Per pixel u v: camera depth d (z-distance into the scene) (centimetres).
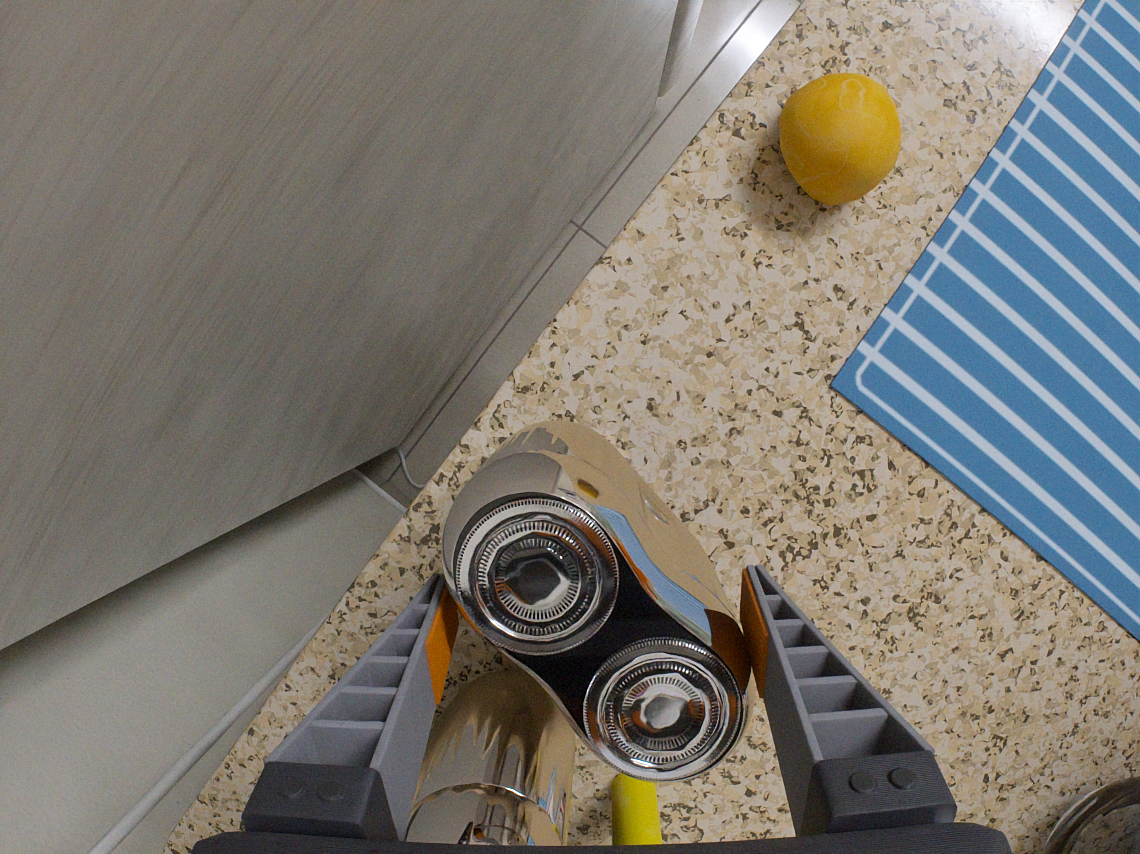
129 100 16.7
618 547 16.0
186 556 58.8
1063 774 28.3
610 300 27.3
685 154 26.7
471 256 62.3
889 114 23.0
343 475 98.5
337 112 26.6
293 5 19.7
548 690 16.5
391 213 39.1
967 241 26.3
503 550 15.9
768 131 26.4
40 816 30.4
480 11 30.7
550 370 27.7
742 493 27.8
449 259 56.6
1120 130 25.5
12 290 17.2
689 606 16.6
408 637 16.2
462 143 41.0
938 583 27.7
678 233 27.0
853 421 27.3
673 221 26.9
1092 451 26.8
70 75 14.3
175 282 24.6
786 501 27.7
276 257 30.5
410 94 30.9
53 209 16.7
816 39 26.0
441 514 28.4
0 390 19.2
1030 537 27.2
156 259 22.6
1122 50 25.1
